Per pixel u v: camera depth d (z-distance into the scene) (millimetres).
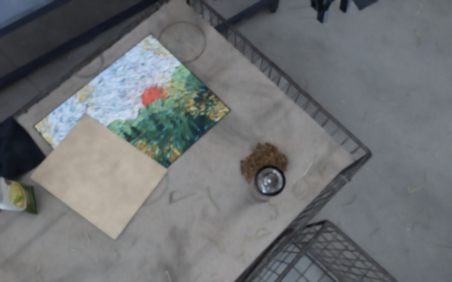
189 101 1001
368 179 1756
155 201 928
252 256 896
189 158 959
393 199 1732
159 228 910
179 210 923
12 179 937
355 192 1738
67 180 932
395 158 1786
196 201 930
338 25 1981
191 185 940
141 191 930
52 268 881
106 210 916
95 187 931
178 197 932
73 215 915
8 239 897
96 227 908
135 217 916
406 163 1780
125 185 933
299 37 1958
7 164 912
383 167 1773
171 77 1020
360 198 1731
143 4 1840
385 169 1771
